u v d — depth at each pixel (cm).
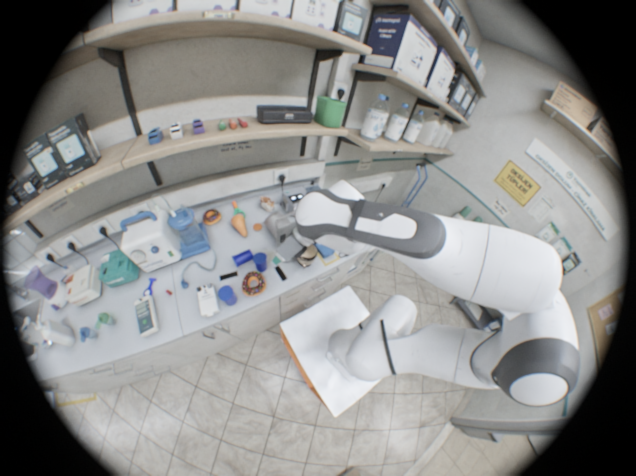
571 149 44.8
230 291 51.1
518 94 66.7
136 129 37.5
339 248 33.7
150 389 71.1
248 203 90.6
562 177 59.8
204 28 21.6
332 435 80.5
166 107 40.3
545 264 9.1
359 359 30.4
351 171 128.0
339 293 78.5
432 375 22.6
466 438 68.1
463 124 126.2
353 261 99.2
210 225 76.1
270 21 23.6
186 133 41.6
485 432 53.9
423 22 37.4
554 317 8.1
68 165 18.7
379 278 178.9
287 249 45.4
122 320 39.1
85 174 22.9
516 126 82.5
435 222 17.0
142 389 68.3
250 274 60.9
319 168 99.4
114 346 32.3
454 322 154.0
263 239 76.8
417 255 17.6
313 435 79.5
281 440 73.9
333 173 118.9
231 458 56.9
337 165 114.8
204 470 44.2
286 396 96.6
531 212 95.3
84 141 19.7
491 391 77.2
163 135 38.4
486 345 17.1
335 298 76.5
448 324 151.8
